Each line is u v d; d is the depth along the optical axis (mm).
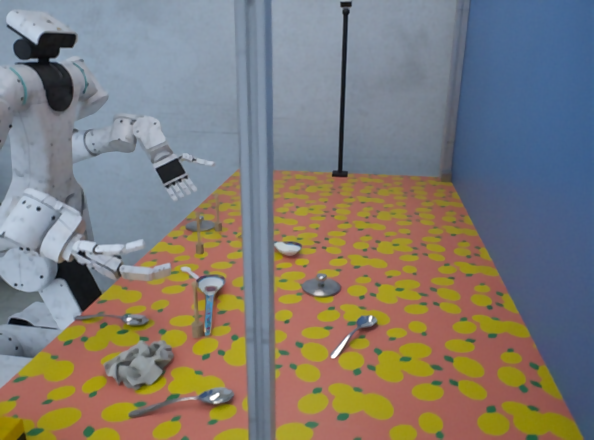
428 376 802
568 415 719
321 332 922
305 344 886
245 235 365
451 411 727
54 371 813
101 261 855
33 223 851
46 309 1714
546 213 868
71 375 803
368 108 2091
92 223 2516
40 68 1176
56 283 1352
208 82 2174
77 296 1370
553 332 805
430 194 1746
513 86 1121
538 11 975
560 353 772
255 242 370
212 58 2137
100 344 885
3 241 941
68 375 803
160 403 727
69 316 1382
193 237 1364
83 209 1420
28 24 1118
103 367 823
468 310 998
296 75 2098
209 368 821
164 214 2427
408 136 2100
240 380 792
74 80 1284
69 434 683
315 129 2160
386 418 713
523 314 960
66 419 710
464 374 807
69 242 865
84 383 785
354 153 2165
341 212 1563
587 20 743
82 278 1407
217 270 1169
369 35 1997
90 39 2203
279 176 1973
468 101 1649
